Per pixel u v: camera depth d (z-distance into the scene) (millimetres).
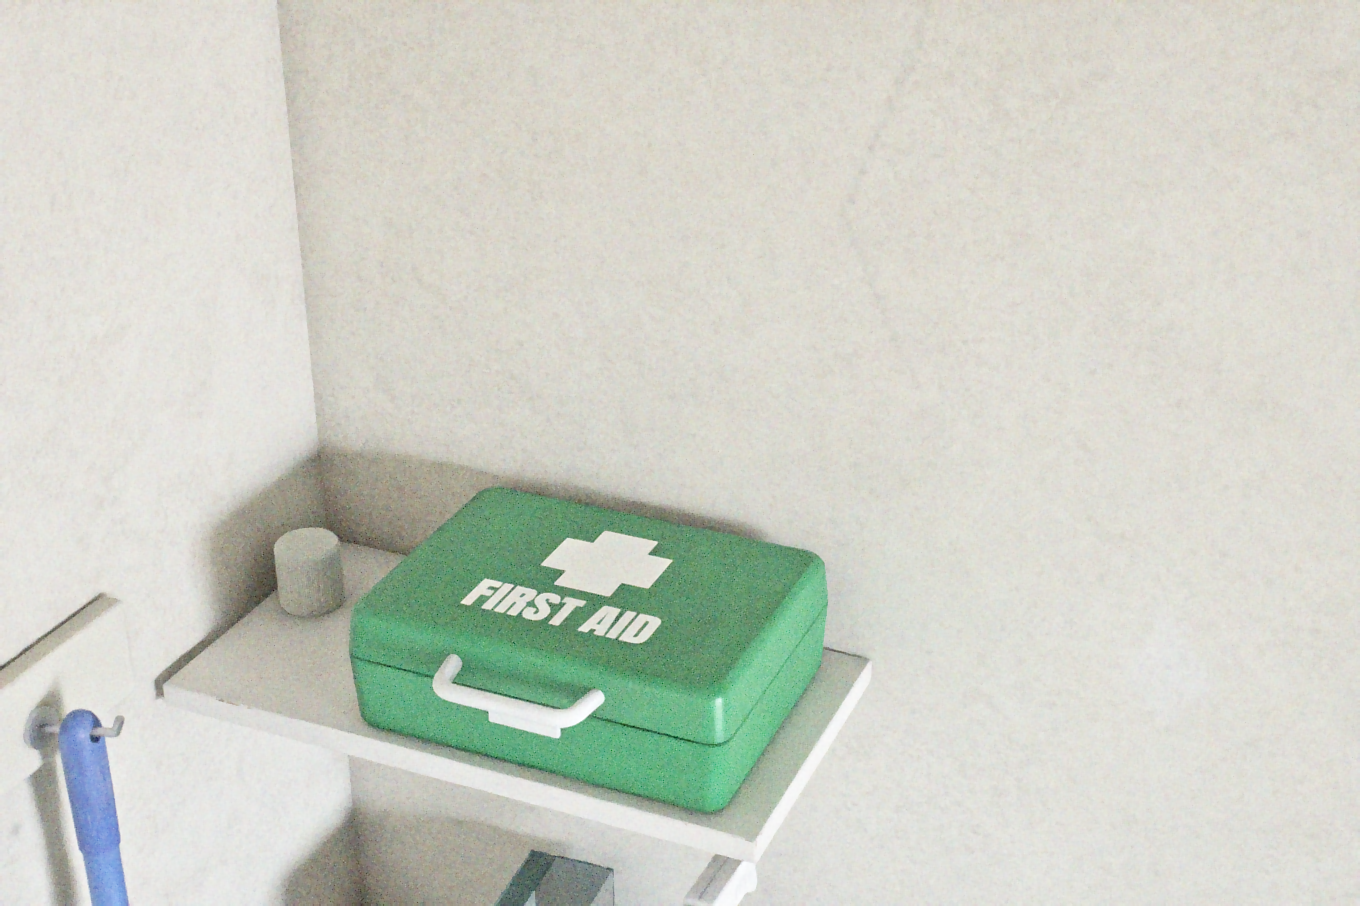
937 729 1387
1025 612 1319
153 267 1284
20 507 1205
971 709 1369
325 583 1426
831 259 1268
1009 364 1249
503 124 1325
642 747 1215
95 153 1211
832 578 1370
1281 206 1138
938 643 1357
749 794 1242
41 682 1221
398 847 1660
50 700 1232
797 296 1290
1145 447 1235
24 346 1182
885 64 1199
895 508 1326
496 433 1436
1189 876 1354
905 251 1245
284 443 1465
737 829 1211
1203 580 1257
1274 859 1321
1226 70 1119
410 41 1328
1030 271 1217
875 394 1296
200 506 1380
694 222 1298
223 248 1351
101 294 1240
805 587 1301
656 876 1555
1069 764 1355
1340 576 1218
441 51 1321
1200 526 1242
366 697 1294
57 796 1288
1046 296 1219
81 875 1328
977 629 1340
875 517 1336
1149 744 1323
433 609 1270
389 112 1358
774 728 1288
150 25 1238
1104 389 1230
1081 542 1280
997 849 1410
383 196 1389
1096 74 1149
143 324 1285
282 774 1547
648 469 1395
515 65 1303
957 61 1180
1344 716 1256
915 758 1406
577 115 1300
